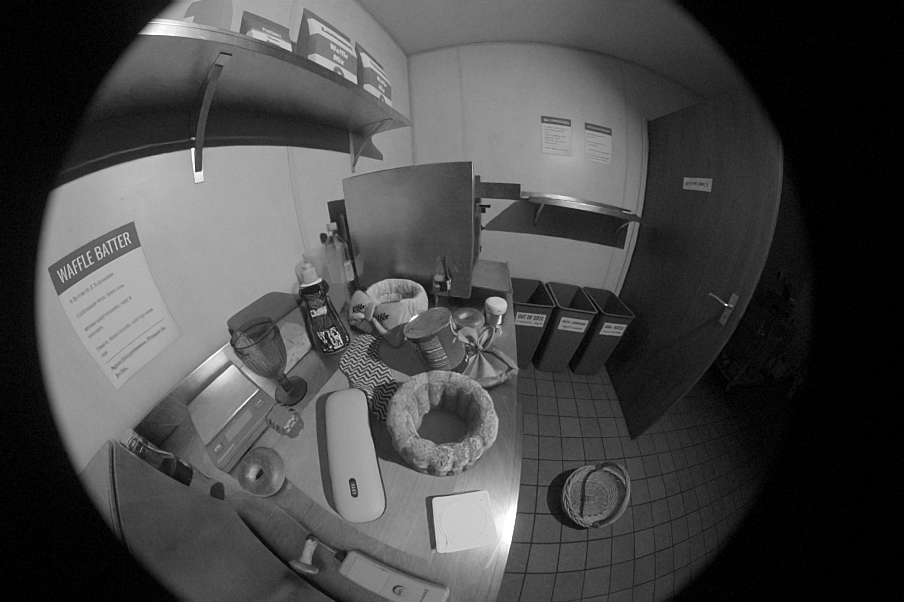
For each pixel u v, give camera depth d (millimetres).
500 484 184
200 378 258
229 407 236
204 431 174
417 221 532
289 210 498
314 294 363
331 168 614
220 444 169
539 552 332
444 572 87
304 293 353
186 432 173
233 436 193
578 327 1050
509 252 1392
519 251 1360
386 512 157
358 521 128
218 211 290
